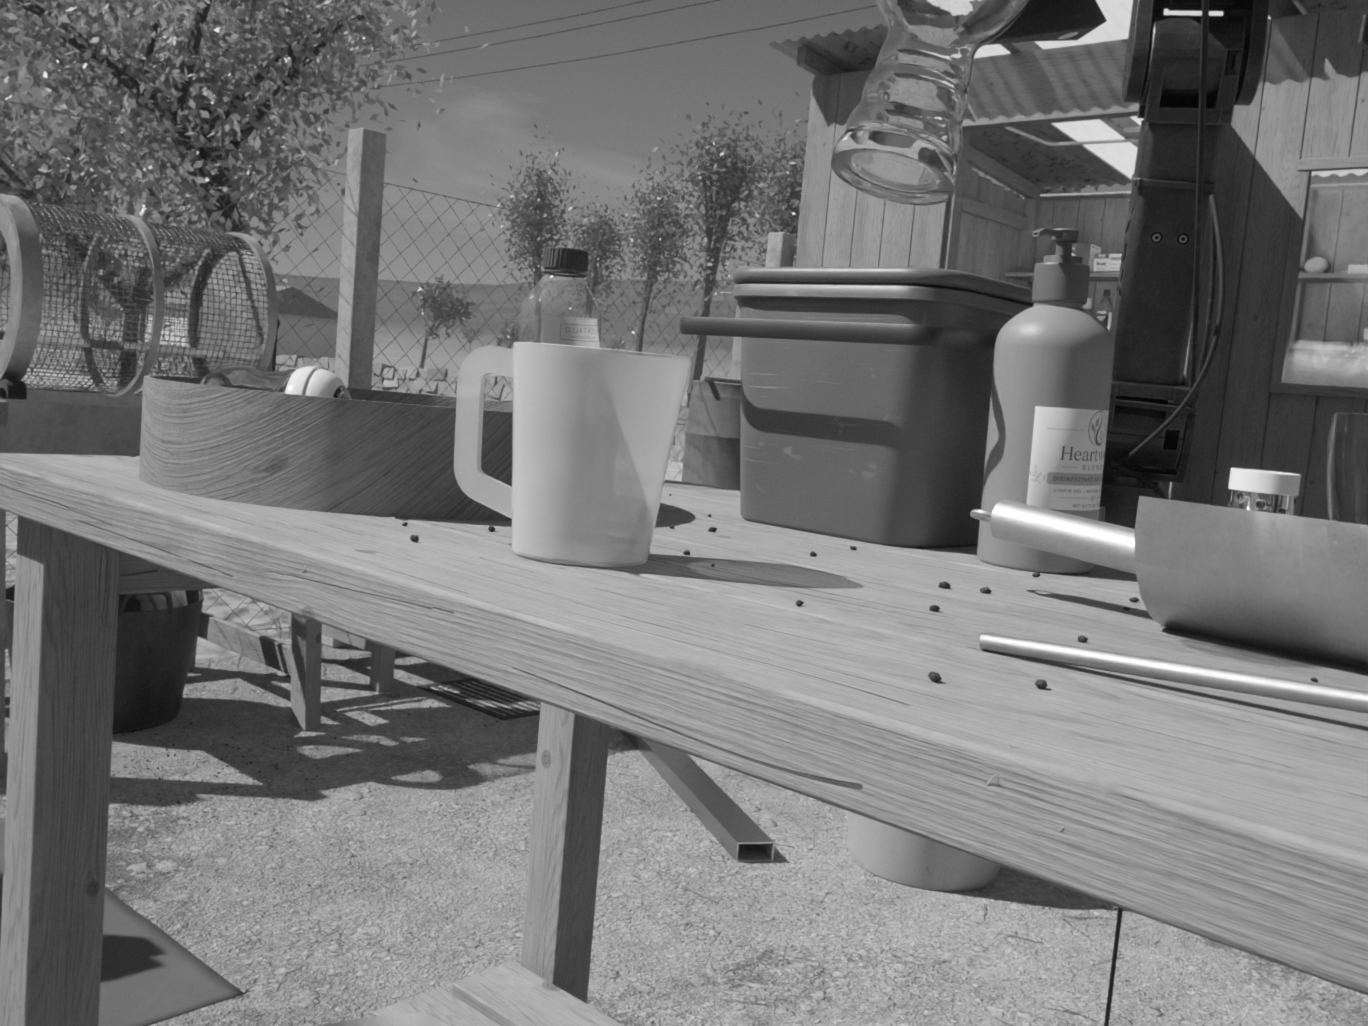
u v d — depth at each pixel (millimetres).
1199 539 598
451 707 3465
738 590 653
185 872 2220
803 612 607
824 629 563
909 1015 1938
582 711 509
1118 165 6320
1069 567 848
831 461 954
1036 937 2275
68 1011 1014
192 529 736
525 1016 1336
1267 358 4147
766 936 2175
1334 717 475
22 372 2750
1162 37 856
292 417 823
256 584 686
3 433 2578
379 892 2211
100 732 1006
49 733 976
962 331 871
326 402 821
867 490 934
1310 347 5717
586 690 507
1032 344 838
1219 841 338
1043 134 6003
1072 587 788
